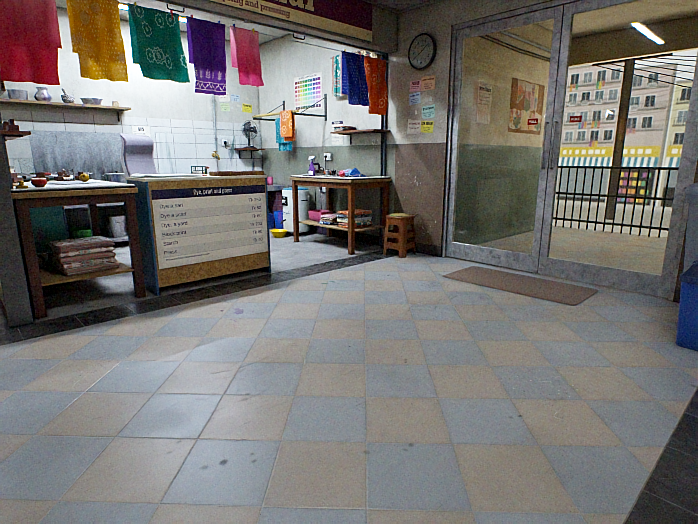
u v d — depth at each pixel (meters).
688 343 2.313
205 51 3.258
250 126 6.235
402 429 1.634
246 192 3.588
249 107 6.379
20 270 2.604
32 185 2.927
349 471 1.414
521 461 1.459
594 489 1.332
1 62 2.440
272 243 5.235
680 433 1.603
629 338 2.458
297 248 4.942
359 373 2.062
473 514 1.240
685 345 2.325
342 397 1.854
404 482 1.365
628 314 2.838
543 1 3.402
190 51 3.214
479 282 3.551
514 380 1.994
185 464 1.445
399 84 4.545
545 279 3.642
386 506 1.270
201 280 3.642
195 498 1.299
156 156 5.603
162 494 1.315
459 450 1.515
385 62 4.553
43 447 1.527
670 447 1.525
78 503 1.278
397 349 2.322
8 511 1.247
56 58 2.622
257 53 3.529
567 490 1.329
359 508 1.263
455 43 4.039
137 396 1.860
